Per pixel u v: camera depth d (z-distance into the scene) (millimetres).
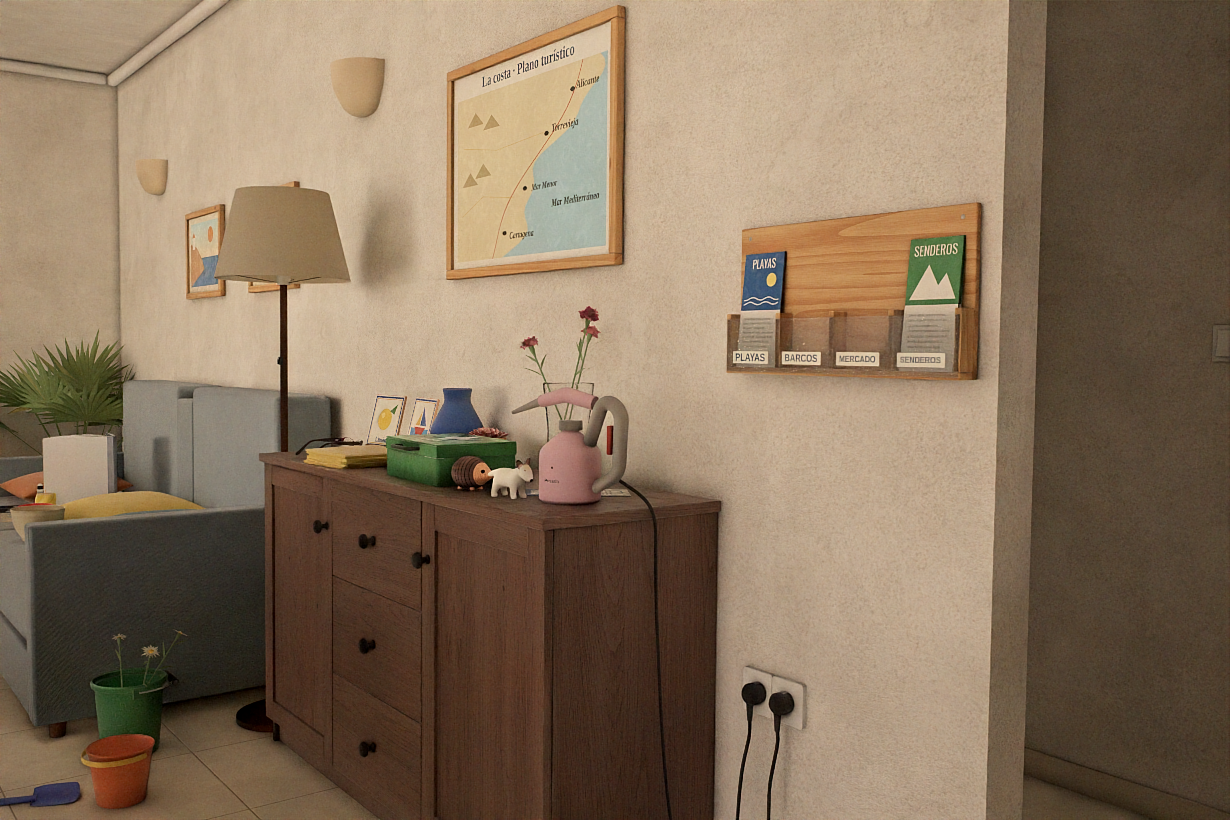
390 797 2420
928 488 1762
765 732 2069
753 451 2077
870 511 1857
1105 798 2683
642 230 2326
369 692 2494
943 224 1710
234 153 4353
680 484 2247
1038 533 2819
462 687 2168
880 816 1856
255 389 3994
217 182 4527
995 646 1687
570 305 2542
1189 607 2521
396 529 2365
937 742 1760
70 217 5682
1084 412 2712
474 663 2128
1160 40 2543
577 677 1964
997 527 1675
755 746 2091
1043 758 2813
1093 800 2695
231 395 3785
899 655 1816
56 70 5560
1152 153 2564
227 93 4402
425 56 3073
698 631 2137
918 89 1760
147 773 2634
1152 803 2591
